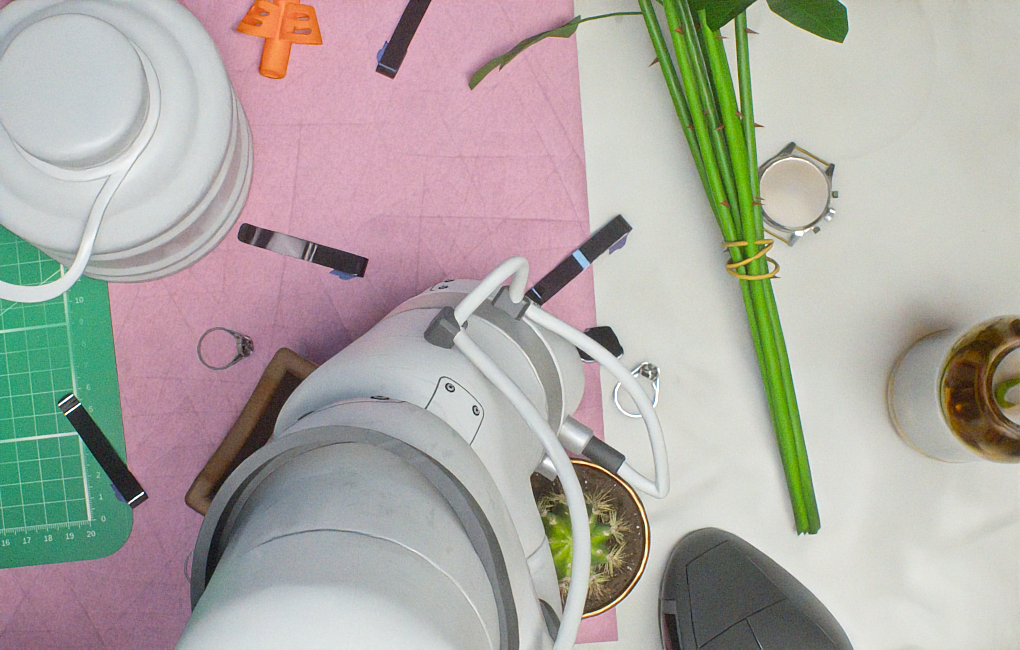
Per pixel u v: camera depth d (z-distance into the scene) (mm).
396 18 951
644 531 878
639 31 951
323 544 503
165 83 796
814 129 948
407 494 551
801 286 943
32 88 754
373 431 559
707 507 937
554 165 947
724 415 940
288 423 682
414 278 944
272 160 947
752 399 940
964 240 945
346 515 526
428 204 946
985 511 937
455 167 947
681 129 948
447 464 586
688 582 906
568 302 943
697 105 871
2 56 756
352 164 947
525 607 604
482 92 949
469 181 946
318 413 612
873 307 943
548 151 947
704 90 878
